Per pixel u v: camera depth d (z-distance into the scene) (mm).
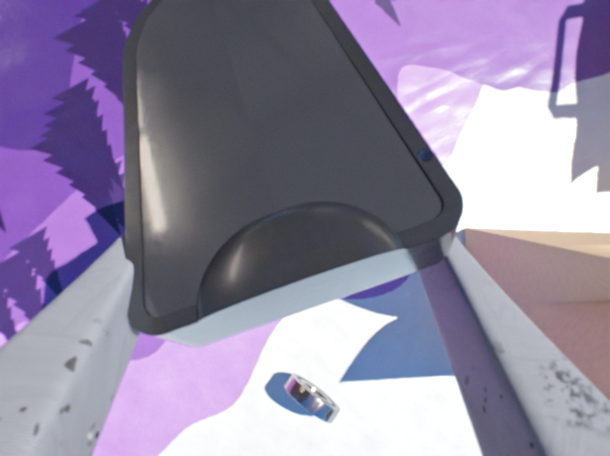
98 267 75
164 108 87
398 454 502
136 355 506
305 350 513
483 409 68
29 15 551
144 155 85
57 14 553
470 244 520
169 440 496
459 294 79
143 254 77
